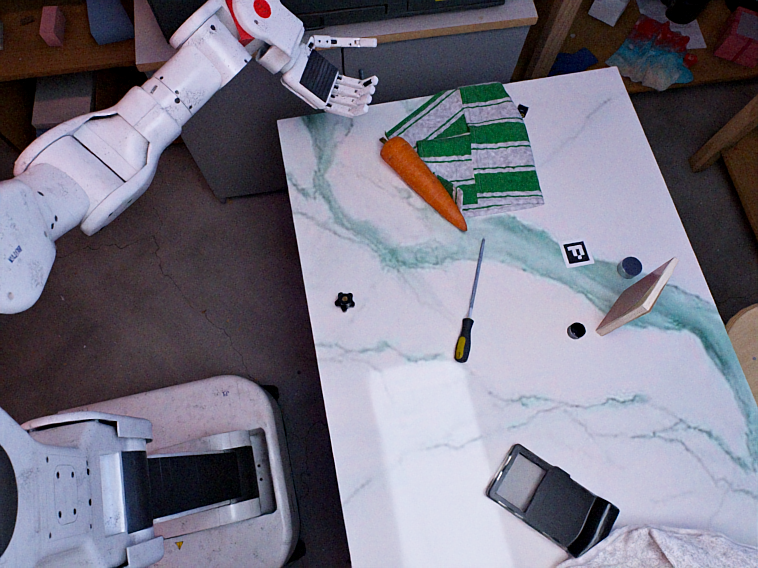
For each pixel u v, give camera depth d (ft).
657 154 6.609
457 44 4.348
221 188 5.848
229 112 4.681
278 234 6.187
